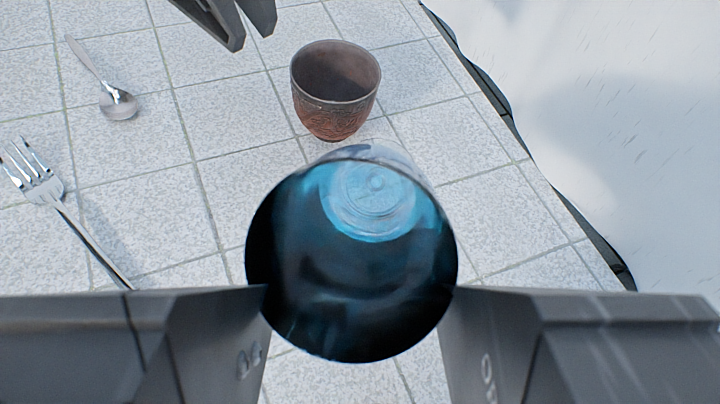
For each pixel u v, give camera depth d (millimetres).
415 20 565
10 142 414
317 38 529
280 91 481
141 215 391
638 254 402
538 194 447
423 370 350
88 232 378
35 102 440
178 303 73
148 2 530
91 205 391
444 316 144
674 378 63
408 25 559
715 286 332
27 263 360
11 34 482
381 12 566
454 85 513
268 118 461
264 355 143
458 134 476
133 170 413
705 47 302
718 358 66
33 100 441
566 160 429
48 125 428
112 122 438
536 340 71
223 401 98
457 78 520
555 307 71
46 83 453
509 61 491
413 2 583
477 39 515
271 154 438
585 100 390
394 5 576
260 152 438
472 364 110
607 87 368
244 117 458
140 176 411
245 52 505
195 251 380
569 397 61
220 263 376
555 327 70
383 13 565
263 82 485
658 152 354
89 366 63
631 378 63
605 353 66
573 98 403
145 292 82
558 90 420
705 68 307
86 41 488
